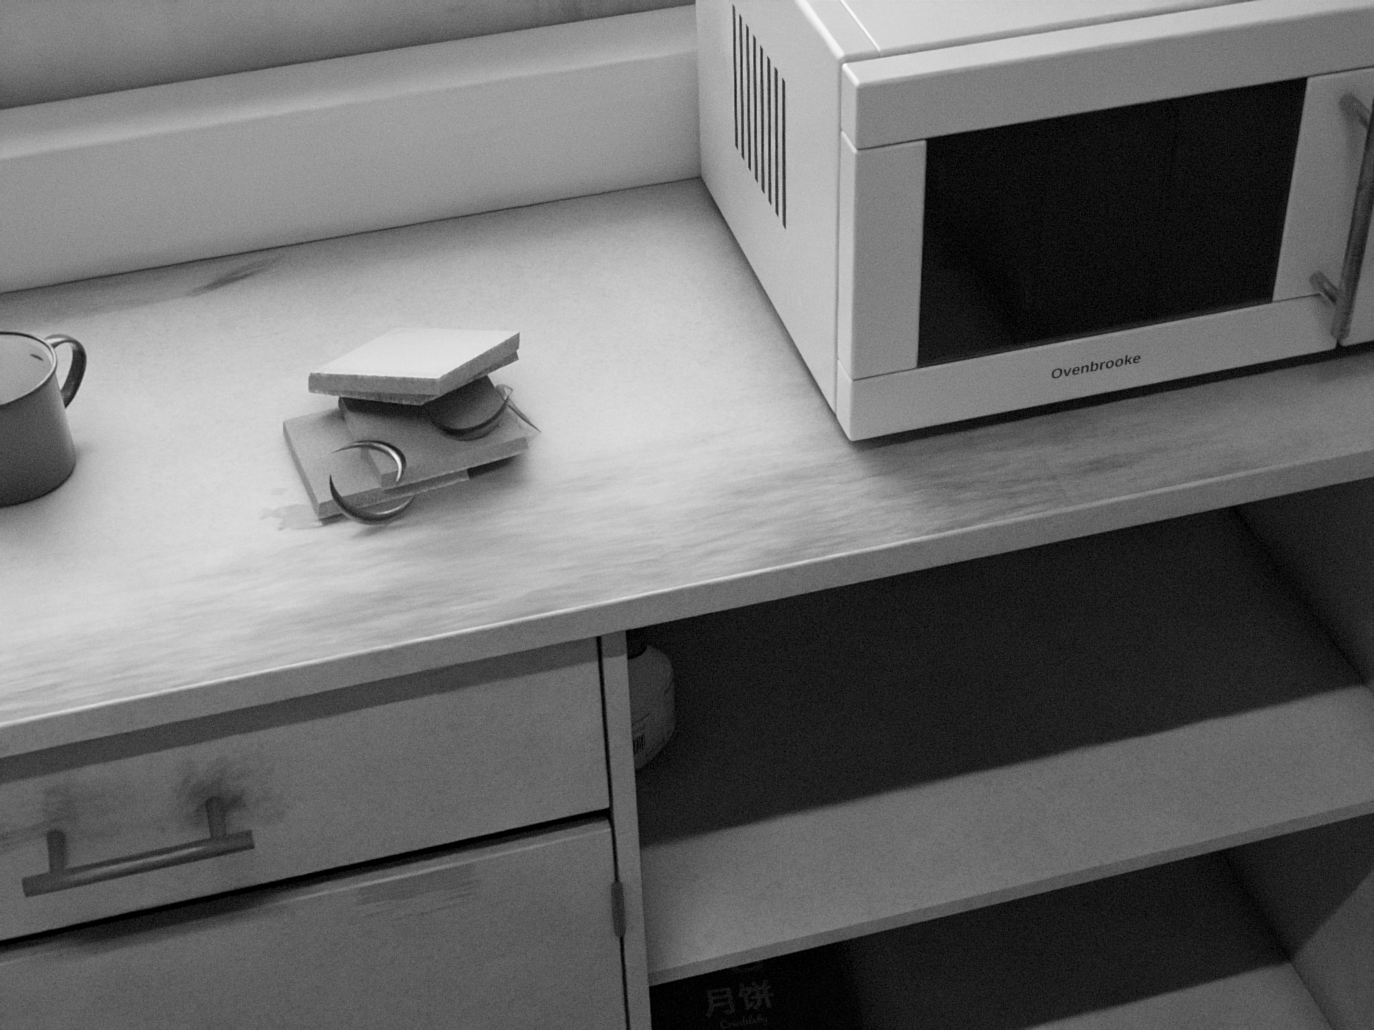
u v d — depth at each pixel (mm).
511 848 1436
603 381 1483
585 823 1452
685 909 1640
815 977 1983
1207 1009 2017
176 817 1336
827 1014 1950
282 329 1544
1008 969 2060
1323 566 1842
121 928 1391
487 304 1561
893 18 1298
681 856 1681
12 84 1579
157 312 1566
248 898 1408
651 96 1636
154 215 1584
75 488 1407
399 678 1316
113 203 1570
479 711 1350
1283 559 1913
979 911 2117
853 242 1306
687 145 1670
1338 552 1811
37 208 1556
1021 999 2032
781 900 1644
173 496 1398
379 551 1349
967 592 1912
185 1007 1440
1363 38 1314
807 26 1310
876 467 1401
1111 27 1286
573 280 1583
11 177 1536
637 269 1592
